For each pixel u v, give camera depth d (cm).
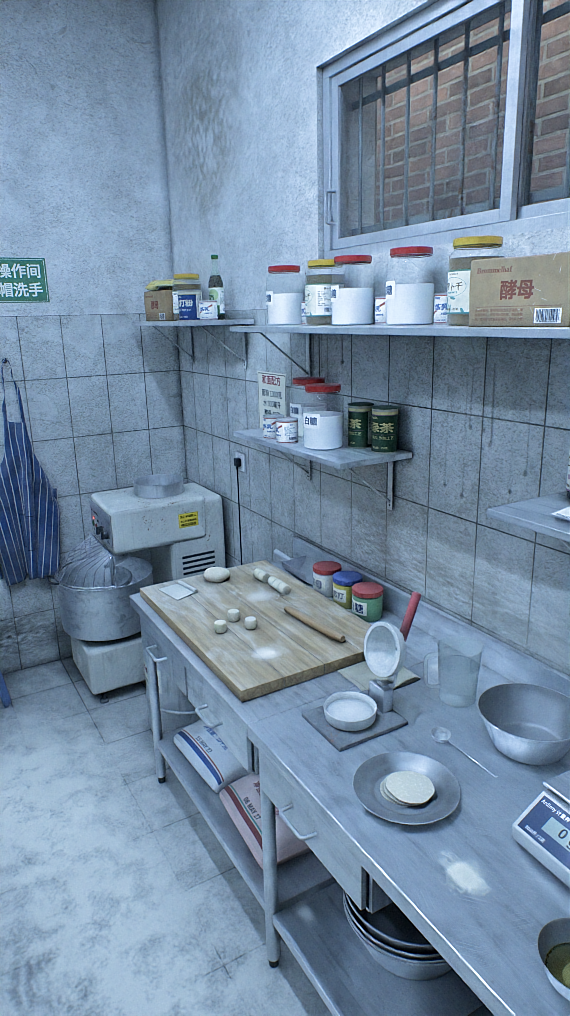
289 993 181.8
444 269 182.9
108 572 348.5
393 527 220.6
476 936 108.3
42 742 292.3
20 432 318.2
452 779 141.8
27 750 287.2
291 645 197.3
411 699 174.9
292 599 229.3
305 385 211.0
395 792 138.2
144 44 316.7
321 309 212.1
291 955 192.6
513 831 126.3
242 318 289.5
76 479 346.4
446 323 172.2
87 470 348.3
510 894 115.9
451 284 159.4
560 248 151.3
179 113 311.7
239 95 262.3
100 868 224.5
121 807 252.3
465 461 187.5
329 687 181.4
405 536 215.9
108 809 251.4
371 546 233.1
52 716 311.7
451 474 193.1
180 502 316.9
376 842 128.0
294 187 239.4
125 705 319.0
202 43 281.7
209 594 235.2
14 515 332.0
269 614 218.2
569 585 163.6
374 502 227.5
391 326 173.7
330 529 254.6
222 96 274.1
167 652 219.0
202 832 239.3
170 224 341.3
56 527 338.9
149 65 319.8
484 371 176.3
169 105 319.8
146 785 264.1
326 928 178.2
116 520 302.8
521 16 154.4
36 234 311.6
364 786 141.2
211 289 287.7
